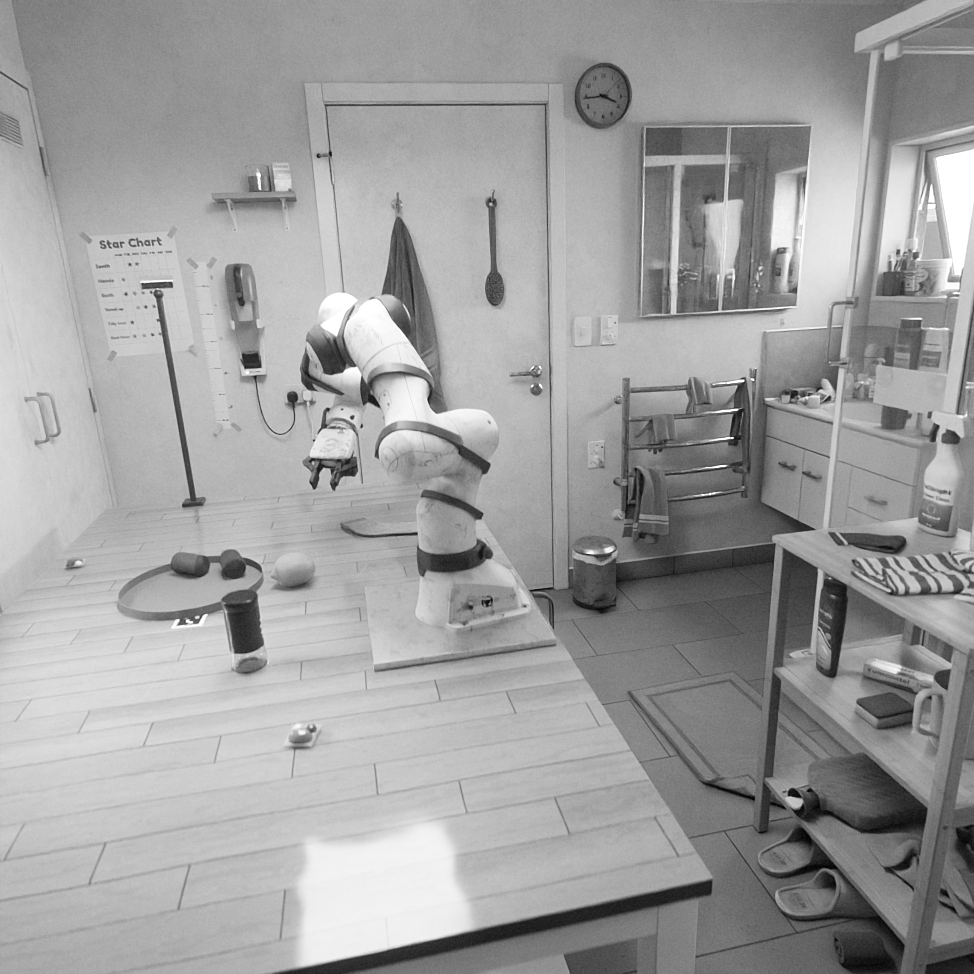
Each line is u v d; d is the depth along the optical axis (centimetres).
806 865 169.0
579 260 285.2
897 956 146.8
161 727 108.2
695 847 176.7
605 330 294.5
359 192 262.4
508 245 278.4
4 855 84.8
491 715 107.3
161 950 71.6
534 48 260.4
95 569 171.6
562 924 74.5
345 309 146.3
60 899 78.2
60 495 222.5
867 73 287.6
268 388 274.8
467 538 130.3
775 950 149.3
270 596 152.1
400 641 127.6
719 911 158.9
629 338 298.5
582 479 312.1
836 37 281.1
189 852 83.9
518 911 74.1
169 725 108.6
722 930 154.4
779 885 164.8
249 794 93.0
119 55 235.8
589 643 276.0
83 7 230.3
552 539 318.9
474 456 127.5
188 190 250.7
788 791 164.9
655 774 202.8
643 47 267.8
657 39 268.0
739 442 322.6
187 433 273.4
